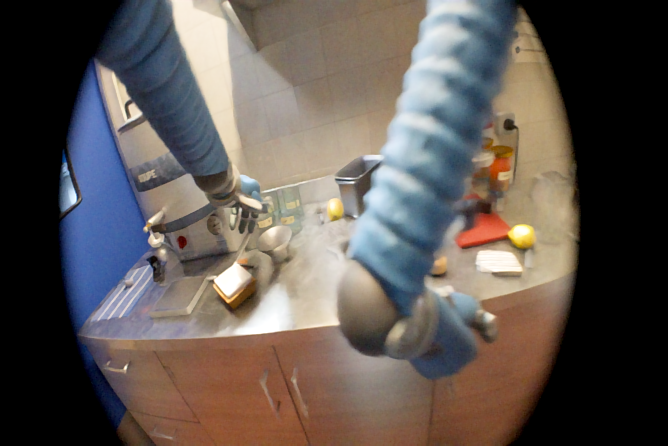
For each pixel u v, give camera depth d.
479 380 0.614
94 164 0.998
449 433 0.724
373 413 0.699
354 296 0.212
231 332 0.610
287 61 0.936
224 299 0.725
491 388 0.626
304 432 0.777
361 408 0.693
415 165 0.177
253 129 1.048
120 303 0.847
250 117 1.030
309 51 0.916
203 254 0.950
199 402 0.776
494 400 0.648
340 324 0.225
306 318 0.587
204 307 0.717
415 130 0.177
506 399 0.646
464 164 0.173
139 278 0.972
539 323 0.525
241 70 0.961
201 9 0.697
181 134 0.301
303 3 0.854
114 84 0.987
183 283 0.814
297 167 1.095
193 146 0.329
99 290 0.963
